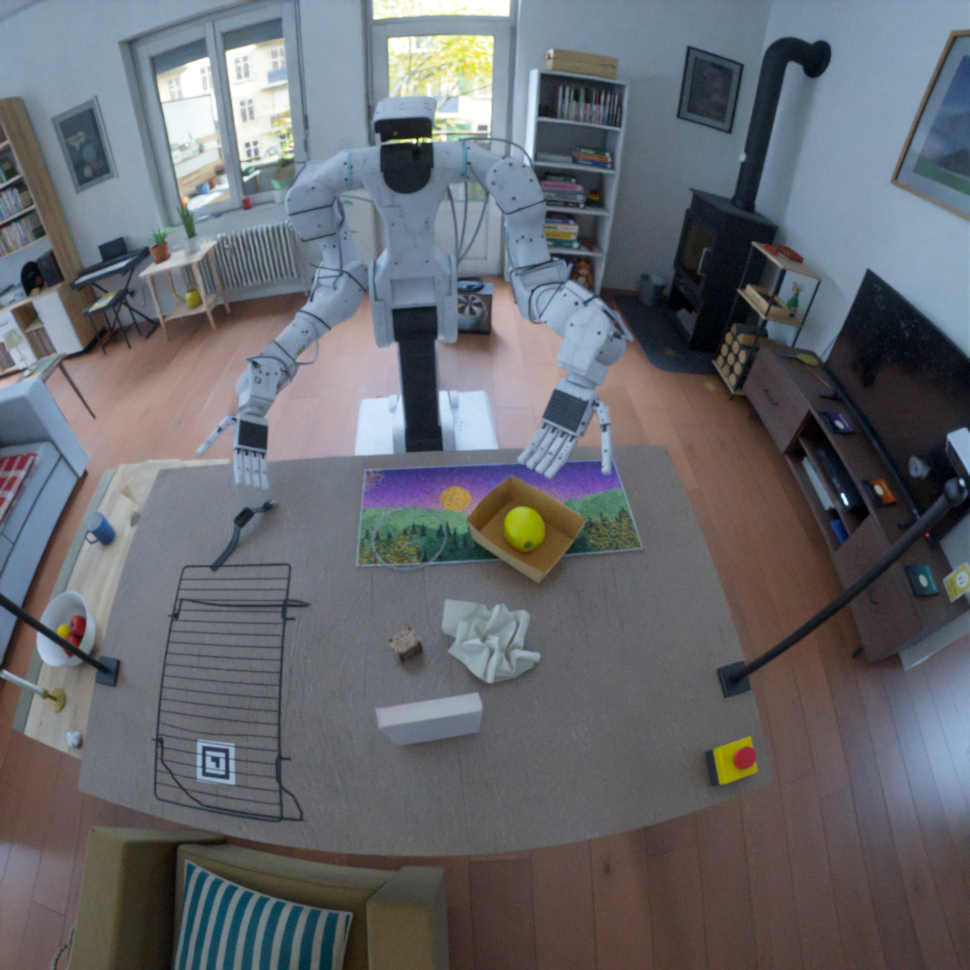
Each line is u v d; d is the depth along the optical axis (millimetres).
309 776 581
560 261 948
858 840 891
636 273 3238
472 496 950
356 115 2186
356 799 565
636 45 1769
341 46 1756
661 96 2054
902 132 982
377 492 950
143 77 1607
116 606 729
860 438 1589
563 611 792
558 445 779
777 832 996
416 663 724
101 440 2156
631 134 2324
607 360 755
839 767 1108
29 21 1001
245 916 529
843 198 1512
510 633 739
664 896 913
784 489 2029
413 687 696
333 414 2273
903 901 686
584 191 2697
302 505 926
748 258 2038
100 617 1035
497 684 704
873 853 840
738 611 1602
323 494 947
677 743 625
